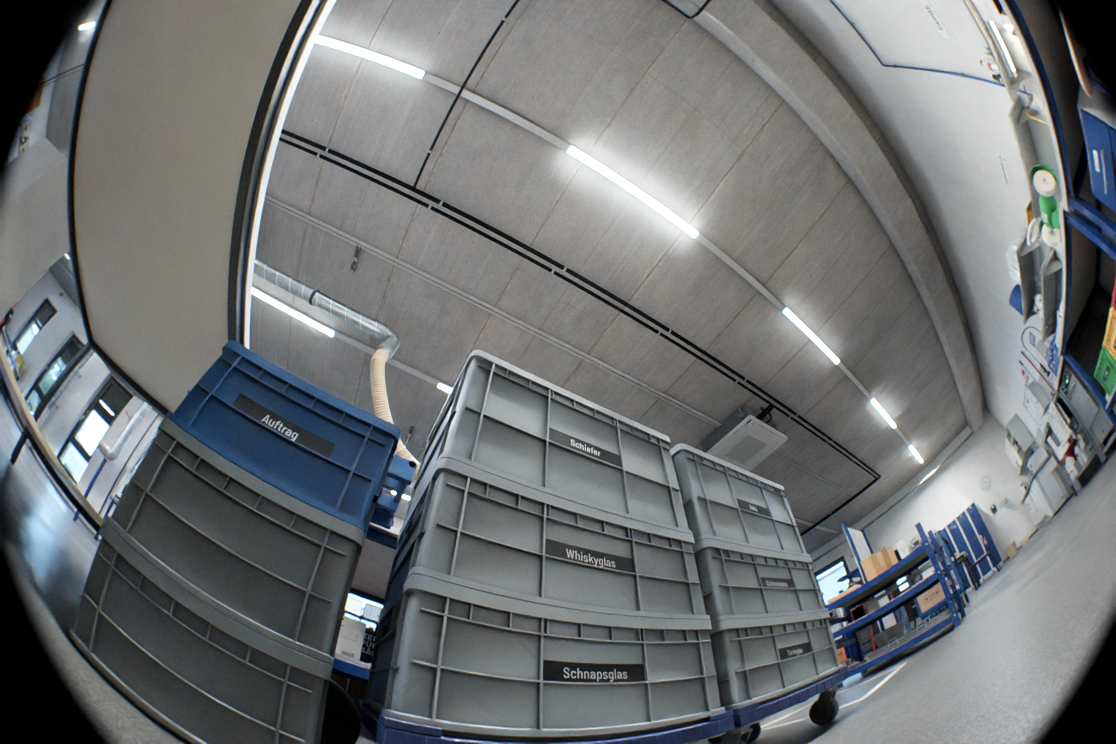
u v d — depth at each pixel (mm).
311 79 2201
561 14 2129
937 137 1679
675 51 2309
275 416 488
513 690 373
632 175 2992
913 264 3054
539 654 431
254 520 363
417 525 602
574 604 519
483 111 2620
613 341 4026
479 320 3839
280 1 311
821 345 4007
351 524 454
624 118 2689
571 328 3923
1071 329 754
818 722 570
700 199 3106
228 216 566
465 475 594
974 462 5039
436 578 439
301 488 445
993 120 889
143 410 2365
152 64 249
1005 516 3679
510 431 734
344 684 1376
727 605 682
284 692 227
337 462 513
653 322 3693
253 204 563
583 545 627
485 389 778
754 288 3642
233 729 140
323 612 344
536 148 2839
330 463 504
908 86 1503
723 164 2897
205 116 411
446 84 2413
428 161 2847
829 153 2717
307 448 487
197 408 391
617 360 4178
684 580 672
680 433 4932
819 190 2959
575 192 3084
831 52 1976
